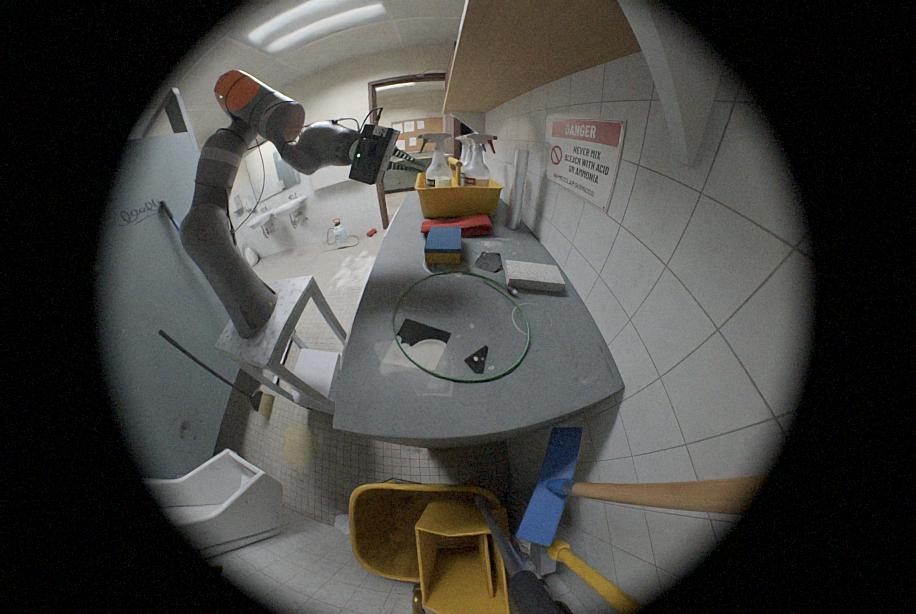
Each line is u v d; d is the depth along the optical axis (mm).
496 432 190
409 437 184
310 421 813
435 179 551
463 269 409
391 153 314
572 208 339
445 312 325
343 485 568
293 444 660
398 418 201
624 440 168
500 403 217
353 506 304
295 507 355
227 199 217
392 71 1008
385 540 286
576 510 192
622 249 221
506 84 298
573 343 275
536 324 306
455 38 679
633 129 114
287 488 426
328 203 2130
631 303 211
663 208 122
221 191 195
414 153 3547
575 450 227
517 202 496
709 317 74
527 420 197
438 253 398
